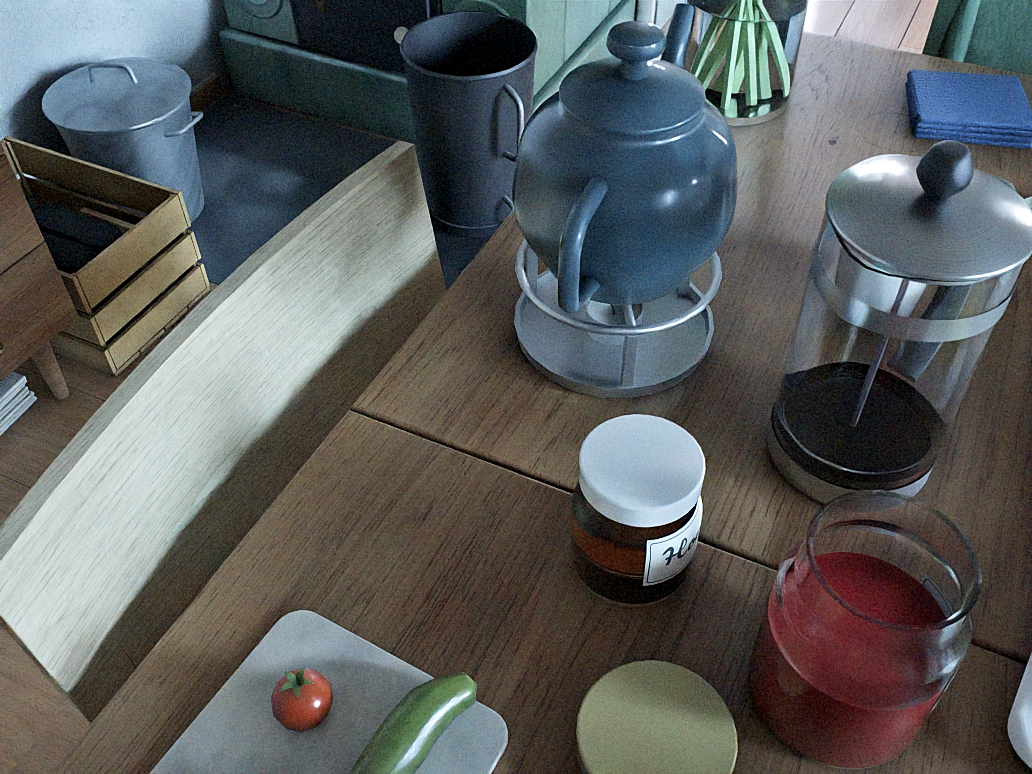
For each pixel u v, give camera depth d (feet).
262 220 6.623
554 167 1.801
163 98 5.965
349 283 2.275
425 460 1.995
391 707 1.618
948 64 3.076
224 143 7.270
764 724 1.608
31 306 4.886
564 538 1.861
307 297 2.161
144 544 1.844
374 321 2.395
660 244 1.814
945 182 1.497
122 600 1.806
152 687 1.660
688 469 1.610
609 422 1.682
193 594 2.007
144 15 6.868
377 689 1.640
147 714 1.628
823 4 8.747
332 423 2.359
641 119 1.742
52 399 5.509
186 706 1.637
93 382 5.598
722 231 1.895
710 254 1.913
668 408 2.088
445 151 5.986
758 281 2.371
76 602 1.691
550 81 6.838
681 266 1.874
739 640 1.712
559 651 1.700
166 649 1.709
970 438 2.026
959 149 1.495
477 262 2.429
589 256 1.841
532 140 1.856
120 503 1.768
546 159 1.814
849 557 1.583
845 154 2.741
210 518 2.021
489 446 2.019
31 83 6.218
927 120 2.743
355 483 1.955
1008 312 2.288
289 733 1.589
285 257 2.067
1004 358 2.185
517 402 2.103
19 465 5.184
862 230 1.536
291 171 7.018
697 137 1.795
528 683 1.659
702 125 1.814
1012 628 1.726
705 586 1.787
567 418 2.071
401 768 1.481
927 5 8.713
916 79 2.886
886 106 2.911
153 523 1.860
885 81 3.009
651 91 1.768
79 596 1.697
